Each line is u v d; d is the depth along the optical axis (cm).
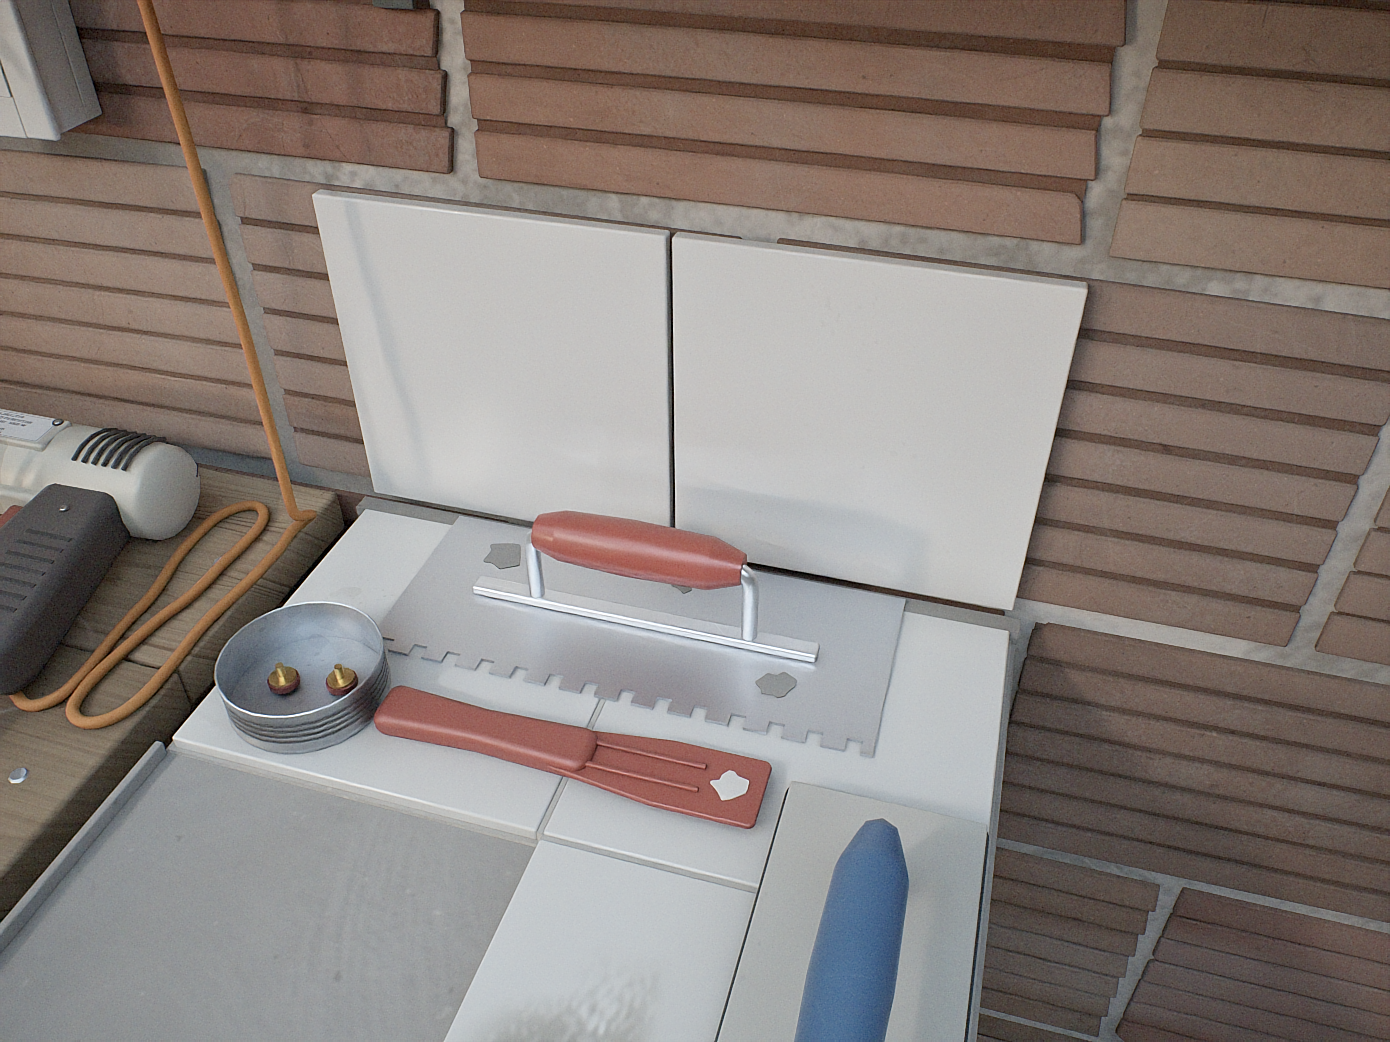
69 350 74.3
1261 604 60.5
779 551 66.0
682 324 58.6
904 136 50.7
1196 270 51.0
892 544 63.3
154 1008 46.4
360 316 64.3
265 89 58.4
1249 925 75.4
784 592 65.3
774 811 53.3
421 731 55.8
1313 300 50.3
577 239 57.4
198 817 54.1
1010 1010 89.0
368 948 48.7
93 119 62.6
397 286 62.3
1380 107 44.6
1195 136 47.5
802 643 61.1
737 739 56.8
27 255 70.2
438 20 54.0
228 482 74.0
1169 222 49.6
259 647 60.4
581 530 59.4
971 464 58.8
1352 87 44.5
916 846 49.9
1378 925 72.6
